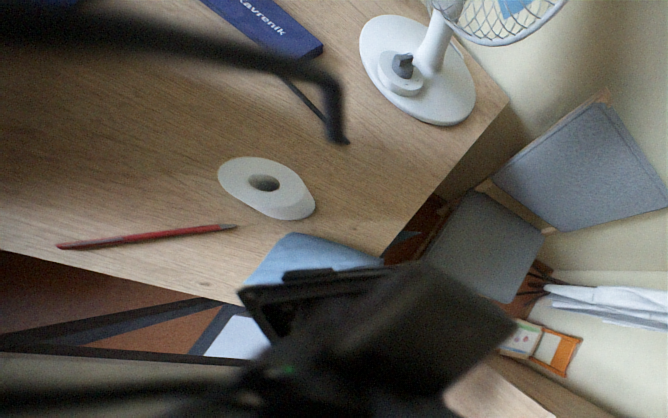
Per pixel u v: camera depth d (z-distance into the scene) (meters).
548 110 0.508
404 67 0.325
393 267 0.190
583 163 0.516
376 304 0.069
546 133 0.491
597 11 0.336
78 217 0.225
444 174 0.421
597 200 0.628
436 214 1.186
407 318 0.065
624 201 0.604
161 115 0.247
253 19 0.268
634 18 0.330
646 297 0.597
